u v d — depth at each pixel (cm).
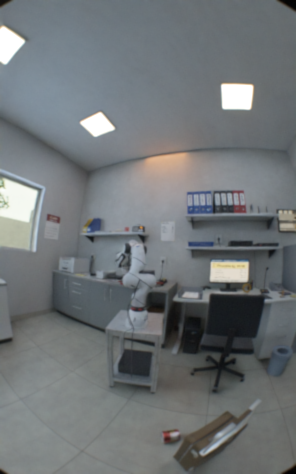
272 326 102.0
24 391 50.6
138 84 112.6
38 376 74.3
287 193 162.3
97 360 122.0
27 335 131.7
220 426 23.5
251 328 75.3
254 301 77.0
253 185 186.5
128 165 275.5
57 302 222.5
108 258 264.7
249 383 71.6
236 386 73.5
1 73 44.3
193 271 208.6
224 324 85.5
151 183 251.4
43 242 221.0
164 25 36.8
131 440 33.5
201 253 207.6
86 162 279.4
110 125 178.7
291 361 74.0
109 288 186.3
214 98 118.4
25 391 51.1
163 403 69.1
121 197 270.7
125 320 109.3
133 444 30.2
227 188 202.5
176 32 43.4
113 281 193.1
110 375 87.6
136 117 167.0
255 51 37.3
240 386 71.9
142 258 119.3
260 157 183.0
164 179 243.2
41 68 65.7
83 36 42.7
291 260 133.2
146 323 103.9
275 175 171.8
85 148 233.2
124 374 91.6
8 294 153.8
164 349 153.4
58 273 223.5
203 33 38.6
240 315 80.7
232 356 121.0
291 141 136.4
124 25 37.1
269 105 97.2
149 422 50.0
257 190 183.6
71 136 196.6
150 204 247.1
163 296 216.2
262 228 176.7
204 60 70.5
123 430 41.6
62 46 47.6
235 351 79.7
